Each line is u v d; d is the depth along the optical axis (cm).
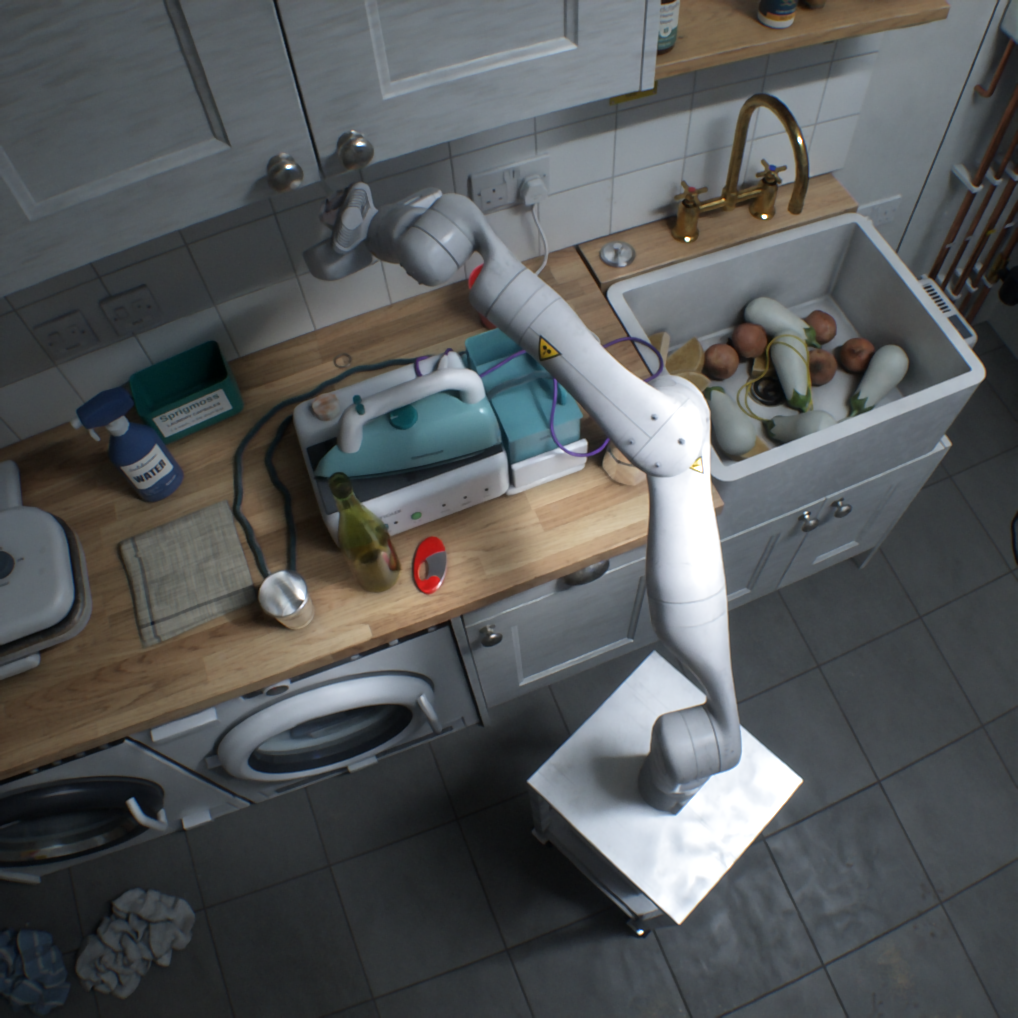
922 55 157.2
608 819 131.8
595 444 147.1
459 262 93.6
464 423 126.4
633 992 183.7
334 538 133.9
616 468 140.3
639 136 150.5
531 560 137.6
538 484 141.9
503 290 91.3
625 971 186.1
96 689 129.9
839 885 192.1
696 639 99.2
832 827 198.9
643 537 139.1
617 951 188.4
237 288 145.6
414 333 160.2
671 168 160.1
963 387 150.7
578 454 133.1
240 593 136.4
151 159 86.1
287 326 158.0
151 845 203.6
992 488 240.3
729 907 191.6
